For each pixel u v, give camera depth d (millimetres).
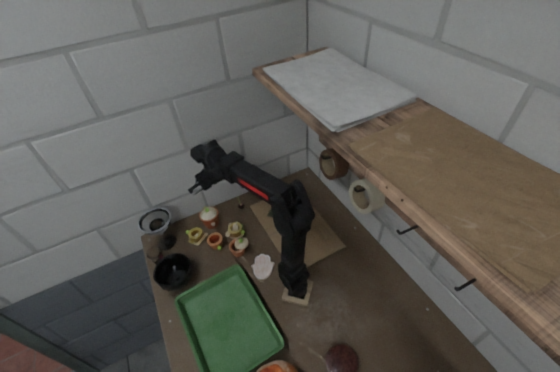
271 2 913
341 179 1199
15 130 811
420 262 942
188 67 917
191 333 910
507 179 493
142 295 1475
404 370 824
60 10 706
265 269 1058
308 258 1070
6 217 942
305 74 802
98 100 859
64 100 821
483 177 499
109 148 957
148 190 1120
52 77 777
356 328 909
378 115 664
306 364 851
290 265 838
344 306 957
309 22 993
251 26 928
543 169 503
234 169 785
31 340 1302
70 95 820
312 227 1159
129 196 1099
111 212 1106
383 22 723
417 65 680
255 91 1072
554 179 486
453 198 471
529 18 465
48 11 697
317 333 907
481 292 733
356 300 968
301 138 1319
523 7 467
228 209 1279
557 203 451
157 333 1745
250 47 967
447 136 582
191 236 1148
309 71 813
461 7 549
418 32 648
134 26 791
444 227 448
